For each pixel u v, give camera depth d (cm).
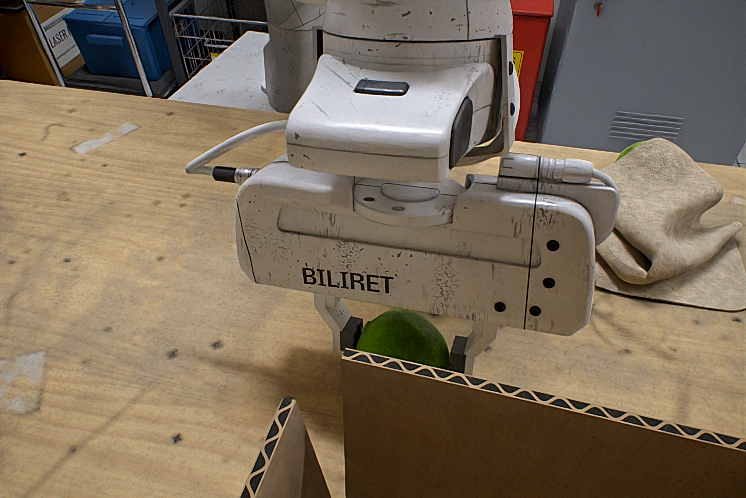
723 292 42.2
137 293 42.9
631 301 41.9
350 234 30.9
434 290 30.6
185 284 43.5
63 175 53.1
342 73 23.6
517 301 29.4
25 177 52.9
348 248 31.1
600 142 184.7
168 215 49.0
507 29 24.5
